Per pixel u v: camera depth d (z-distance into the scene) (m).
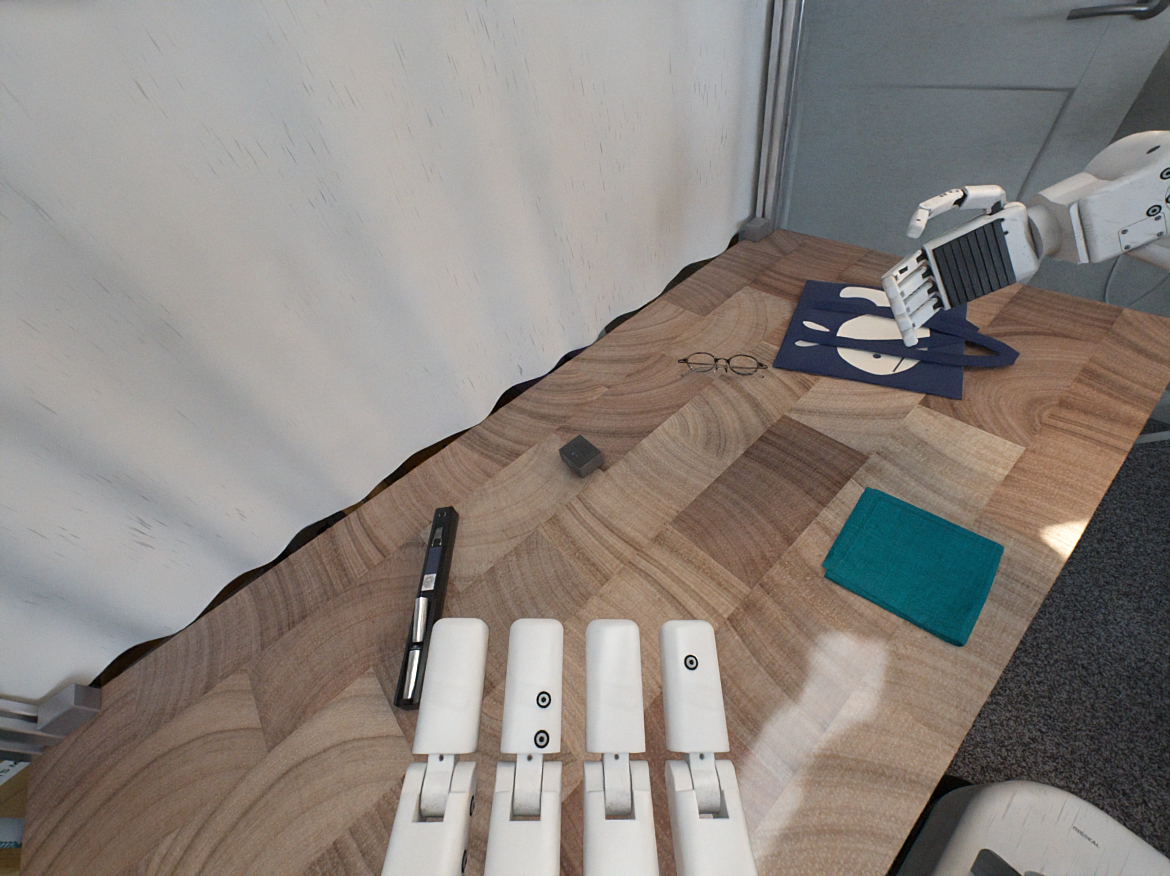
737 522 0.586
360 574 0.641
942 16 1.139
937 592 0.484
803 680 0.458
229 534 0.626
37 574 0.504
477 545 0.637
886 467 0.598
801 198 1.680
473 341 0.739
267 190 0.486
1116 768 0.915
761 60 0.844
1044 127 1.131
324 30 0.444
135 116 0.402
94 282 0.433
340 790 0.470
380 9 0.473
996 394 0.641
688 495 0.626
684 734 0.105
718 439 0.681
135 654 0.806
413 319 0.641
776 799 0.403
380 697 0.525
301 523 0.712
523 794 0.098
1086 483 0.535
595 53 0.633
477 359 0.757
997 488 0.551
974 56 1.140
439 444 1.068
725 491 0.619
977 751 0.971
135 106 0.400
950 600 0.476
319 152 0.488
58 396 0.450
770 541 0.561
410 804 0.095
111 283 0.438
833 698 0.444
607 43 0.634
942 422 0.627
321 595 0.630
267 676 0.567
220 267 0.487
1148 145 0.394
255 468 0.621
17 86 0.352
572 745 0.458
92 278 0.430
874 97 1.343
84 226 0.407
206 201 0.459
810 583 0.519
